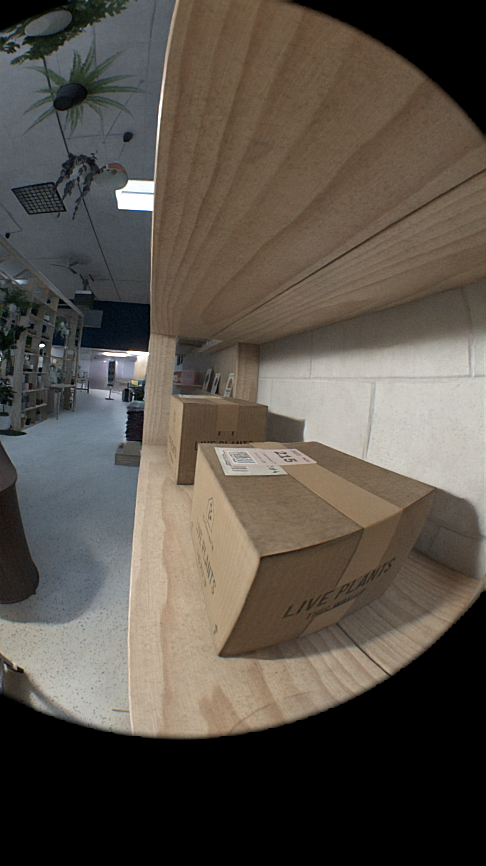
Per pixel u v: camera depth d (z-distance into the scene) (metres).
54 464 2.440
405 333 0.266
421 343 0.233
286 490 0.172
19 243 6.332
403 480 0.143
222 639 0.089
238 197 0.150
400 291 0.230
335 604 0.090
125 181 2.827
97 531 1.374
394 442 0.266
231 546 0.133
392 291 0.239
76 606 0.635
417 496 0.107
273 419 0.704
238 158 0.110
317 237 0.181
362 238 0.159
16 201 4.175
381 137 0.052
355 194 0.111
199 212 0.176
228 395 1.036
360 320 0.377
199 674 0.059
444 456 0.161
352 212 0.131
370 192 0.102
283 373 0.675
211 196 0.153
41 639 0.335
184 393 2.524
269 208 0.157
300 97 0.051
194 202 0.163
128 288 11.199
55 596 0.658
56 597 0.653
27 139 2.348
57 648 0.317
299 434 0.555
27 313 3.550
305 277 0.275
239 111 0.072
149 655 0.081
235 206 0.162
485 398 0.108
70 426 4.395
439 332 0.197
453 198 0.053
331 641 0.064
